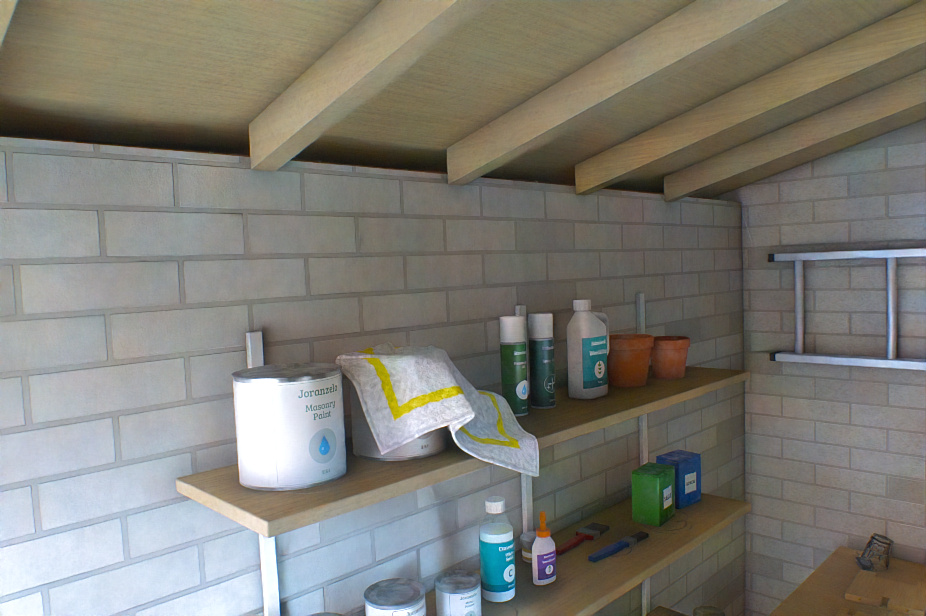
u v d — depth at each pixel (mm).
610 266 1888
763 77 1414
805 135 1784
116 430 1000
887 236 2143
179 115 1059
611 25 1071
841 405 2276
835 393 2287
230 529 1127
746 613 2561
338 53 948
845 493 2284
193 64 926
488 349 1553
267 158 1112
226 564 1123
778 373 2420
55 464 943
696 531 1672
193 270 1079
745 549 2548
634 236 1971
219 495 954
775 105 1402
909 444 2138
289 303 1199
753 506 2516
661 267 2079
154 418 1039
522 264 1630
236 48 912
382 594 1187
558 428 1274
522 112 1301
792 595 1969
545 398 1451
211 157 1096
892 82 1630
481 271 1534
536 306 1669
